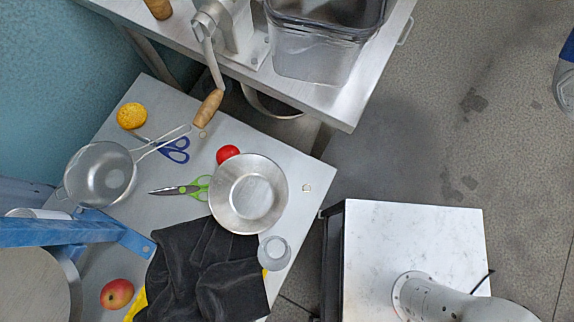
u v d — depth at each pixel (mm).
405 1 600
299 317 1179
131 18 586
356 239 705
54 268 493
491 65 1492
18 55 606
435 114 1419
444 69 1485
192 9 593
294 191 695
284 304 1192
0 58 579
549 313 1187
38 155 758
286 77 552
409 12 593
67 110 775
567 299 1201
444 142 1381
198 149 722
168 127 737
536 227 1278
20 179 673
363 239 705
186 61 1178
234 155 654
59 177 856
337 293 1003
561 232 1272
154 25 582
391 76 1473
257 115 1198
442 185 1326
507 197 1312
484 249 700
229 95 1222
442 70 1483
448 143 1379
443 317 487
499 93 1450
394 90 1452
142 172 706
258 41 563
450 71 1482
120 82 902
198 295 583
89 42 742
